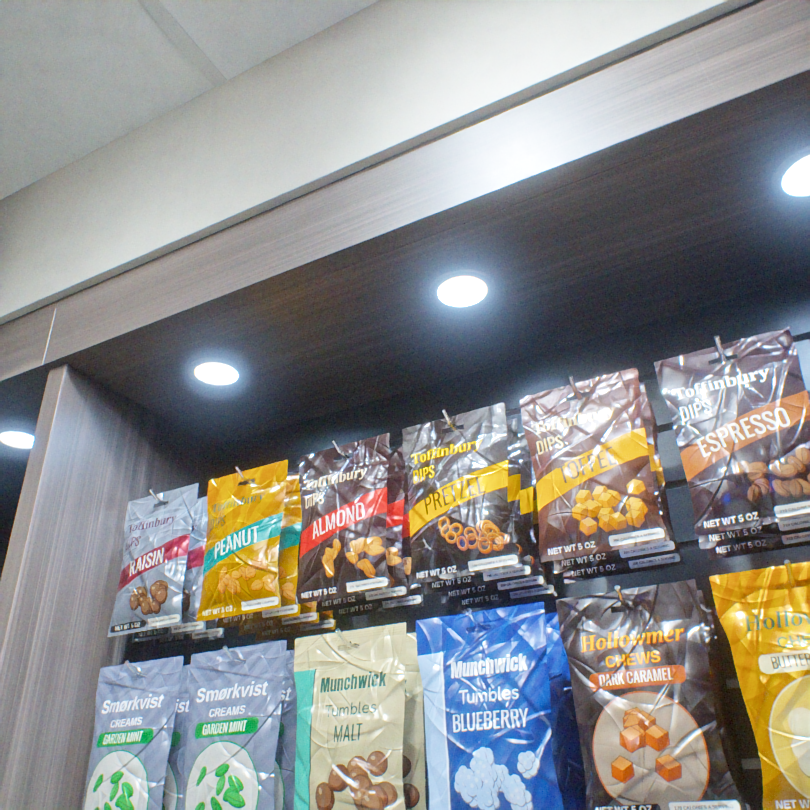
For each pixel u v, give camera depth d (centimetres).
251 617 93.9
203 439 127.9
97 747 90.1
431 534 80.7
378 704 75.9
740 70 70.6
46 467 98.2
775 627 62.7
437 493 82.5
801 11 70.1
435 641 76.8
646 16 77.4
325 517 88.5
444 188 82.7
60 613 94.6
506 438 82.9
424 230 84.0
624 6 79.6
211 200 101.0
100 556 102.4
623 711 64.5
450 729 70.9
